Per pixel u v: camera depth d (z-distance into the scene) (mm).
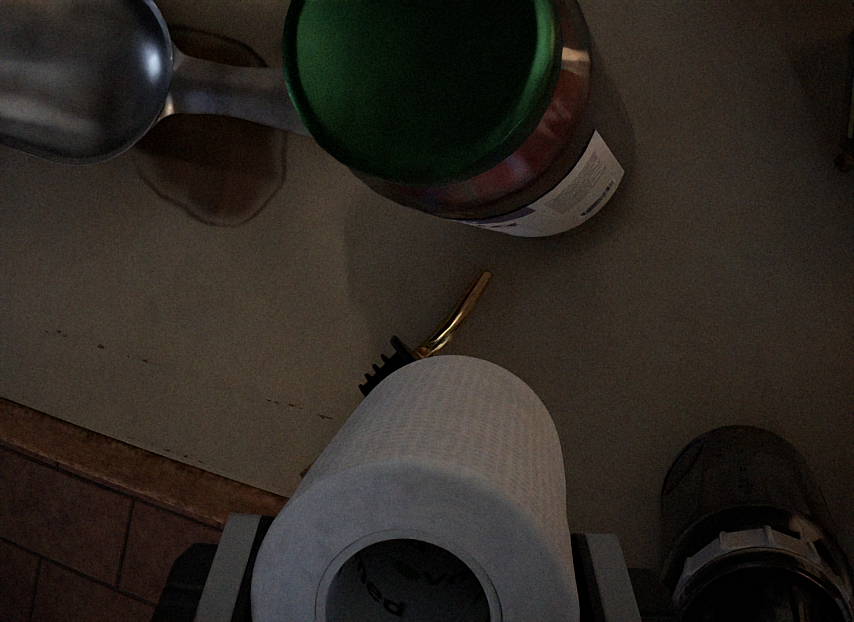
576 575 138
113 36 471
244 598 127
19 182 487
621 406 369
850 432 337
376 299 411
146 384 444
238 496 420
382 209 416
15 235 483
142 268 454
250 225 437
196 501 426
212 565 133
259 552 126
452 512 121
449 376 171
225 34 457
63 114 467
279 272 429
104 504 1449
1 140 444
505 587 119
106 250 463
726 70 374
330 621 126
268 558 126
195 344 438
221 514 421
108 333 456
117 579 1425
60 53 472
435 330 387
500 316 392
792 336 351
